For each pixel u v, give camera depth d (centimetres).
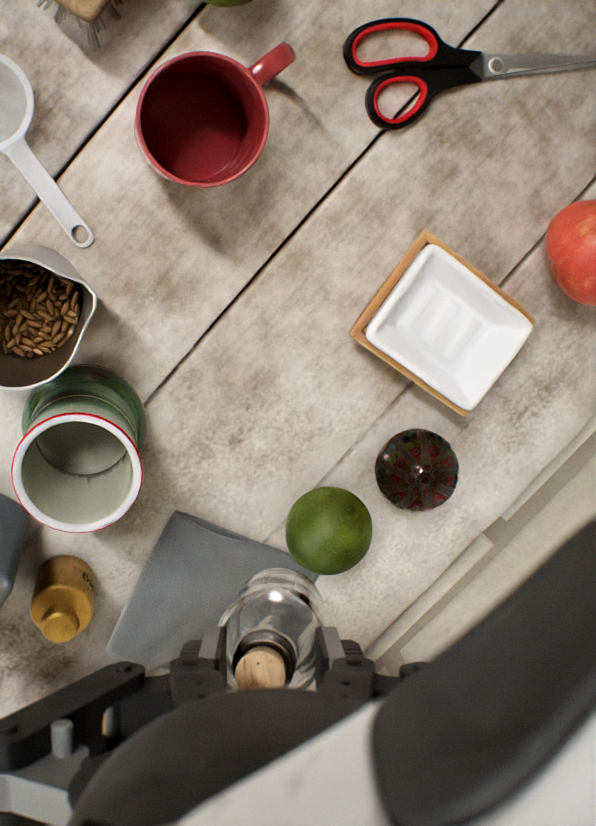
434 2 52.2
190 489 62.2
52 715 17.0
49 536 61.6
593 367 64.3
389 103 54.2
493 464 65.9
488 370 57.9
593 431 66.5
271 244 56.5
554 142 57.0
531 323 57.9
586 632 5.1
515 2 52.9
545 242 56.9
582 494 62.5
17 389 47.1
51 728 16.5
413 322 57.5
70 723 16.6
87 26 46.5
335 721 11.0
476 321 58.4
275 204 55.5
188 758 10.0
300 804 5.8
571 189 58.5
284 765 6.6
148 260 55.5
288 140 54.1
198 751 10.1
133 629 62.9
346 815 5.3
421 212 57.4
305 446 62.4
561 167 57.8
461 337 58.6
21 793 15.3
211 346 58.4
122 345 57.3
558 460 67.6
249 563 64.0
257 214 55.6
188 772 9.5
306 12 51.2
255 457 62.1
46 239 53.8
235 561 63.1
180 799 8.8
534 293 61.1
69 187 52.9
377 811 5.1
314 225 56.5
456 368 59.7
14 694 66.3
